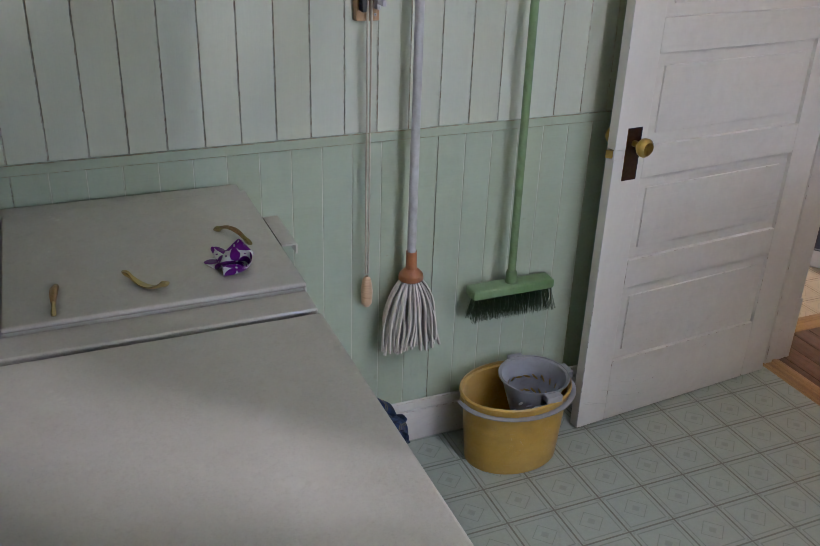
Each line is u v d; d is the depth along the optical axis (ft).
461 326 8.742
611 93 8.281
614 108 7.840
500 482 8.476
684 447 9.072
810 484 8.601
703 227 8.960
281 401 4.392
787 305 10.373
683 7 7.685
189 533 3.539
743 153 8.763
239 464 3.939
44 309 5.068
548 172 8.371
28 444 4.019
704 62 8.040
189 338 4.914
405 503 3.742
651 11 7.484
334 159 7.446
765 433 9.338
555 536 7.834
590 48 7.983
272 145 7.145
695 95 8.155
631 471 8.692
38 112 6.380
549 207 8.551
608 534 7.879
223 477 3.856
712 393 9.999
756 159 8.952
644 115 7.929
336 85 7.183
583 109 8.232
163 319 5.097
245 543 3.499
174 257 5.749
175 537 3.517
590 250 8.986
